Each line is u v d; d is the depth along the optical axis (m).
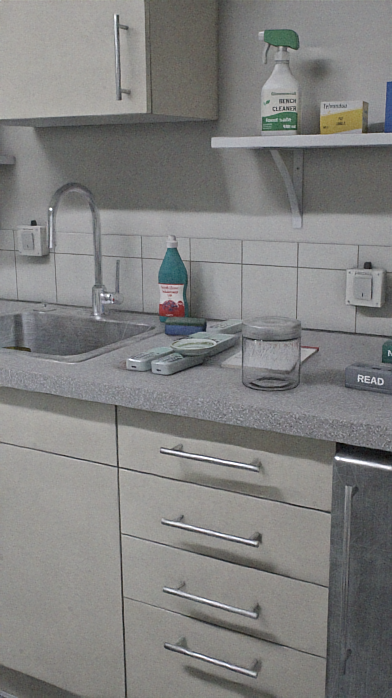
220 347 1.712
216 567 1.492
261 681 1.497
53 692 1.890
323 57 1.786
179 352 1.570
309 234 1.891
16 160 2.281
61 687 1.776
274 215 1.925
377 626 1.306
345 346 1.759
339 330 1.900
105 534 1.613
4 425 1.690
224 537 1.415
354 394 1.395
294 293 1.937
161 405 1.426
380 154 1.769
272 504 1.402
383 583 1.284
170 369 1.532
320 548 1.373
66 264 2.265
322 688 1.433
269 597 1.447
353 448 1.329
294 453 1.359
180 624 1.566
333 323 1.903
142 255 2.131
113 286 2.200
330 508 1.347
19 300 2.383
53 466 1.645
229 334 1.784
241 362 1.594
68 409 1.591
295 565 1.405
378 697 1.333
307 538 1.382
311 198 1.869
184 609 1.552
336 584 1.327
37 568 1.733
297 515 1.382
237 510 1.442
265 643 1.474
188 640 1.564
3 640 1.840
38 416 1.635
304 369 1.566
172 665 1.599
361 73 1.752
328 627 1.355
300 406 1.329
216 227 2.009
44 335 2.182
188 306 2.094
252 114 1.898
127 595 1.619
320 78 1.799
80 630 1.708
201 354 1.580
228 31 1.883
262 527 1.423
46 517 1.686
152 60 1.658
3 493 1.736
